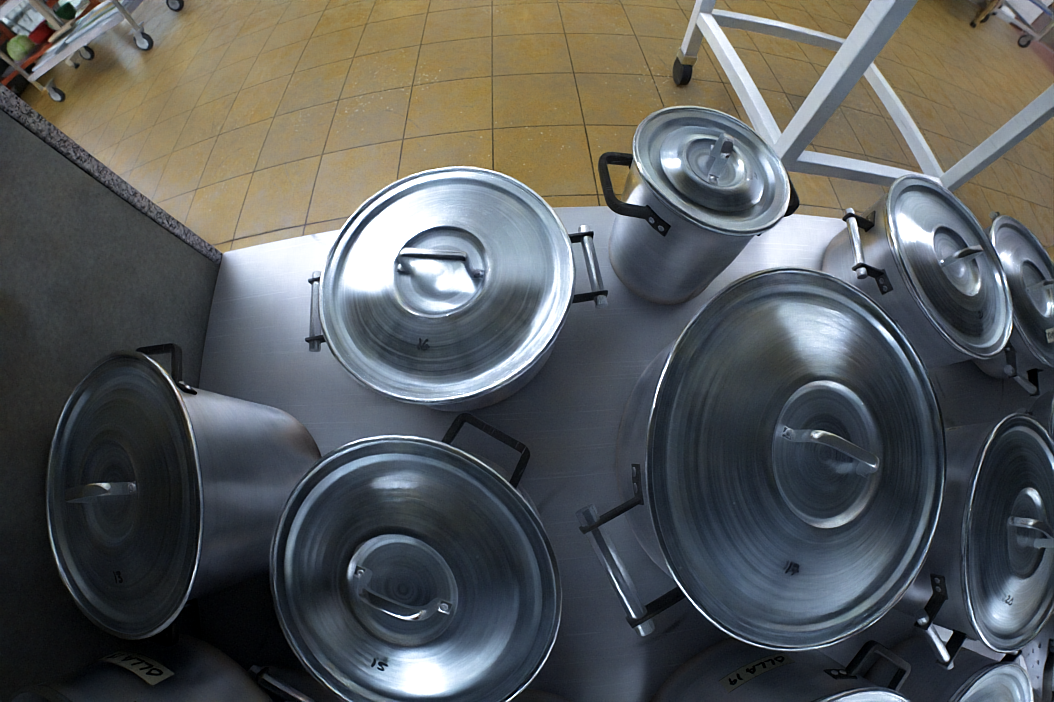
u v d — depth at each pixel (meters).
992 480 0.234
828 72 0.329
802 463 0.261
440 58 0.810
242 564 0.262
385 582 0.247
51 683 0.109
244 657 0.341
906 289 0.304
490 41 0.825
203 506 0.194
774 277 0.295
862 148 0.738
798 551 0.240
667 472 0.260
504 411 0.414
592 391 0.418
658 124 0.301
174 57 0.952
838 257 0.409
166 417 0.214
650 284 0.401
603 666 0.344
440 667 0.228
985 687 0.195
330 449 0.406
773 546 0.243
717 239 0.291
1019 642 0.184
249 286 0.461
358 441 0.265
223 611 0.355
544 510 0.388
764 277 0.295
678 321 0.435
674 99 0.759
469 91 0.771
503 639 0.237
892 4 0.210
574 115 0.743
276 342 0.439
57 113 0.985
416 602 0.244
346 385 0.424
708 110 0.303
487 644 0.234
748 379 0.275
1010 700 0.182
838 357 0.277
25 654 0.138
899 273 0.307
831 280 0.294
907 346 0.278
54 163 0.202
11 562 0.153
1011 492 0.225
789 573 0.238
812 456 0.262
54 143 0.196
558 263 0.344
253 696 0.206
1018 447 0.240
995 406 0.393
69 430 0.210
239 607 0.358
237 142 0.772
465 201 0.365
